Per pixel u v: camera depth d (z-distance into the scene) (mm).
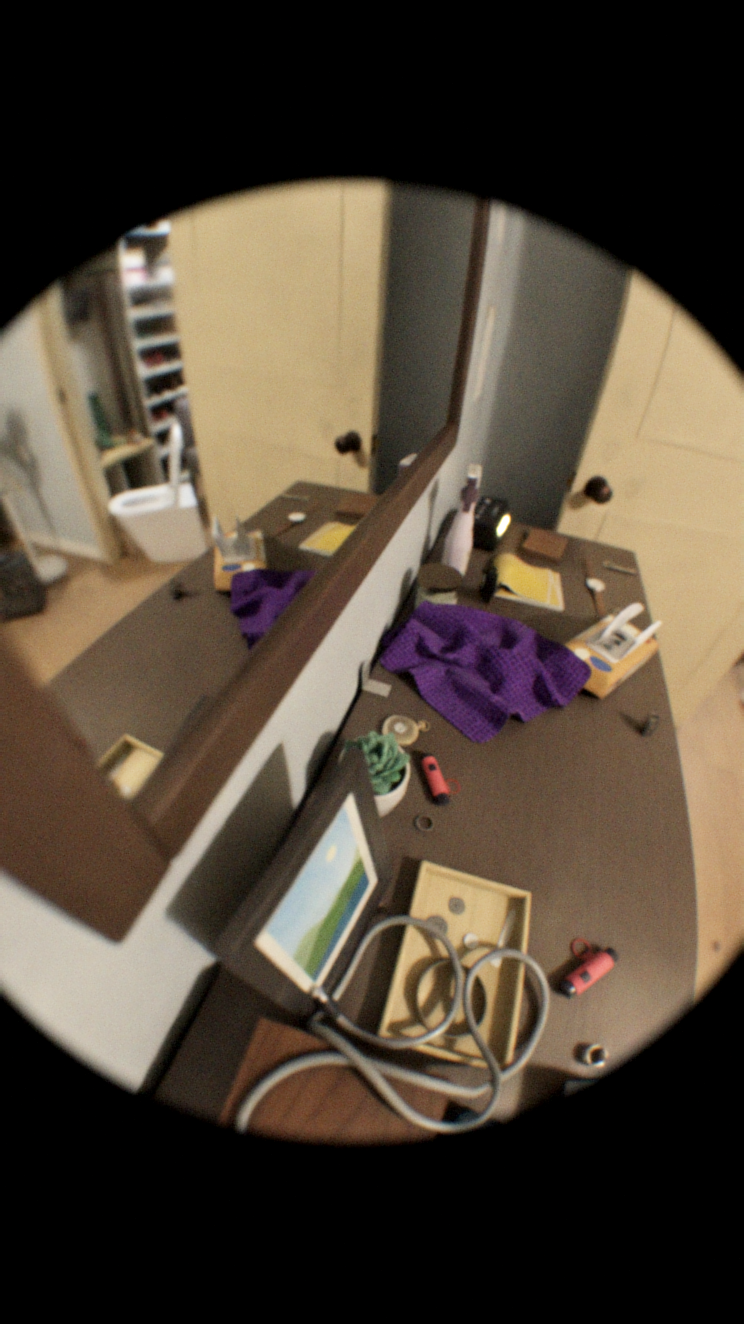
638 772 549
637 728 604
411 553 771
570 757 566
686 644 1345
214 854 326
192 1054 322
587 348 1020
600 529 1113
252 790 365
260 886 249
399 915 420
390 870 433
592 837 483
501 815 503
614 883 442
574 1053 324
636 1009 347
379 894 419
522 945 382
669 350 787
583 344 1017
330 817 291
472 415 1059
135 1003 259
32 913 160
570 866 458
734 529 1048
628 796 523
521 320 1037
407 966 382
